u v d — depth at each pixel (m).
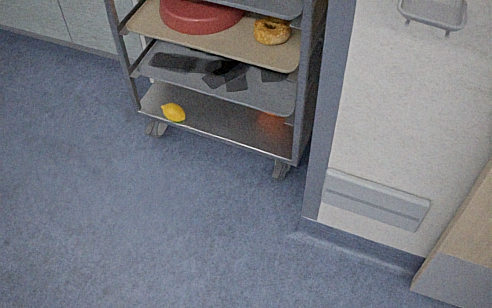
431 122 1.015
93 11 1.824
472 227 1.098
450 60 0.875
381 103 1.036
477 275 1.243
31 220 1.666
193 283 1.522
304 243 1.590
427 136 1.051
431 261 1.283
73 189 1.737
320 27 1.433
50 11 1.929
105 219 1.663
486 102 0.909
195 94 1.773
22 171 1.790
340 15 0.904
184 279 1.531
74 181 1.757
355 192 1.281
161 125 1.817
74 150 1.840
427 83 0.941
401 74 0.952
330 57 0.996
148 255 1.582
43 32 2.064
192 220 1.653
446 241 1.185
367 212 1.329
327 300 1.474
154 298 1.495
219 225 1.639
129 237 1.621
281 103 1.498
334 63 1.004
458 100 0.938
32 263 1.569
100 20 1.850
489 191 0.982
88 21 1.883
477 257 1.182
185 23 1.401
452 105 0.954
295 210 1.663
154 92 1.786
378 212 1.308
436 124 1.013
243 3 1.218
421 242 1.378
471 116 0.953
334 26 0.930
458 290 1.344
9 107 1.986
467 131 0.988
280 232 1.617
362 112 1.081
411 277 1.502
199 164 1.784
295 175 1.744
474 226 1.092
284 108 1.486
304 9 1.111
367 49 0.942
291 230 1.617
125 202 1.701
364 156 1.193
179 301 1.488
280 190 1.710
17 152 1.844
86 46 2.017
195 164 1.785
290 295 1.489
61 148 1.848
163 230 1.634
